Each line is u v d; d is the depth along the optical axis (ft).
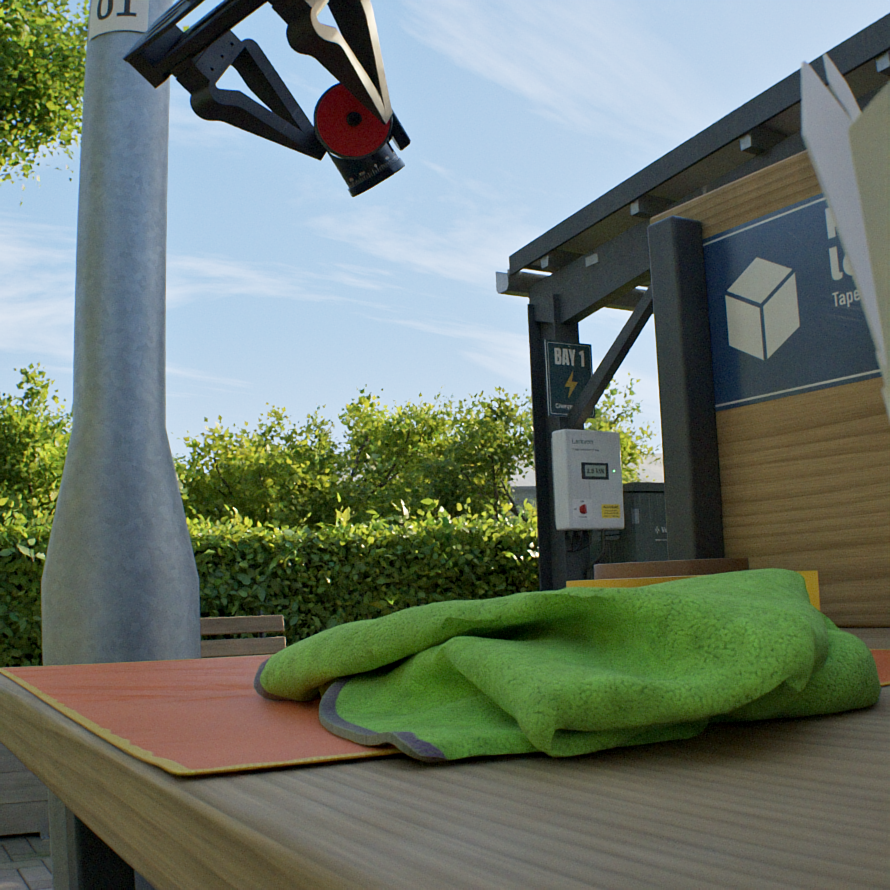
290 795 0.673
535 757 0.790
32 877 10.825
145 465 3.226
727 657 0.746
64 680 1.541
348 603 18.481
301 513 59.271
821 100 0.498
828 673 0.901
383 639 1.016
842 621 2.172
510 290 19.141
